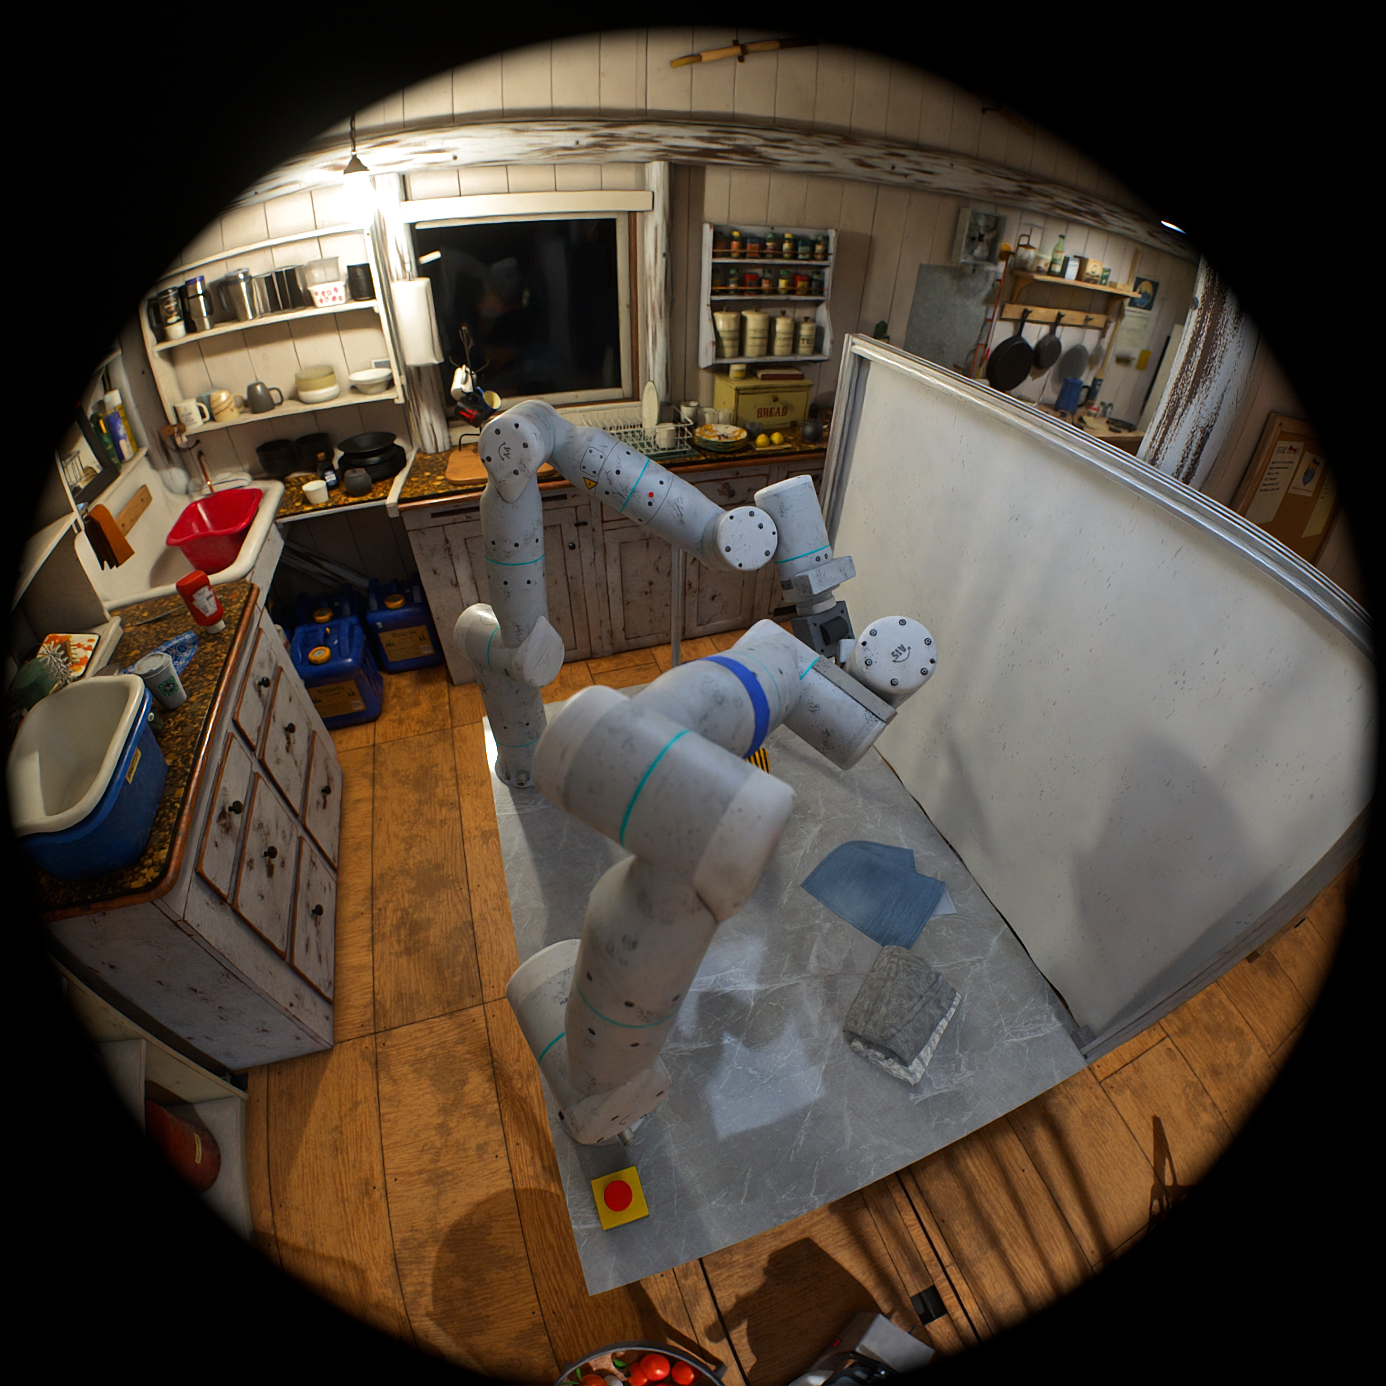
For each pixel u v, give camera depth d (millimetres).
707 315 2429
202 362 1948
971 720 1158
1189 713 733
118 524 1722
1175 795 771
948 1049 991
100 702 1057
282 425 2216
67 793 1047
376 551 2707
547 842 1283
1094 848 930
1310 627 559
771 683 584
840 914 1178
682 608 2883
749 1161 867
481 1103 1517
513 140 1755
